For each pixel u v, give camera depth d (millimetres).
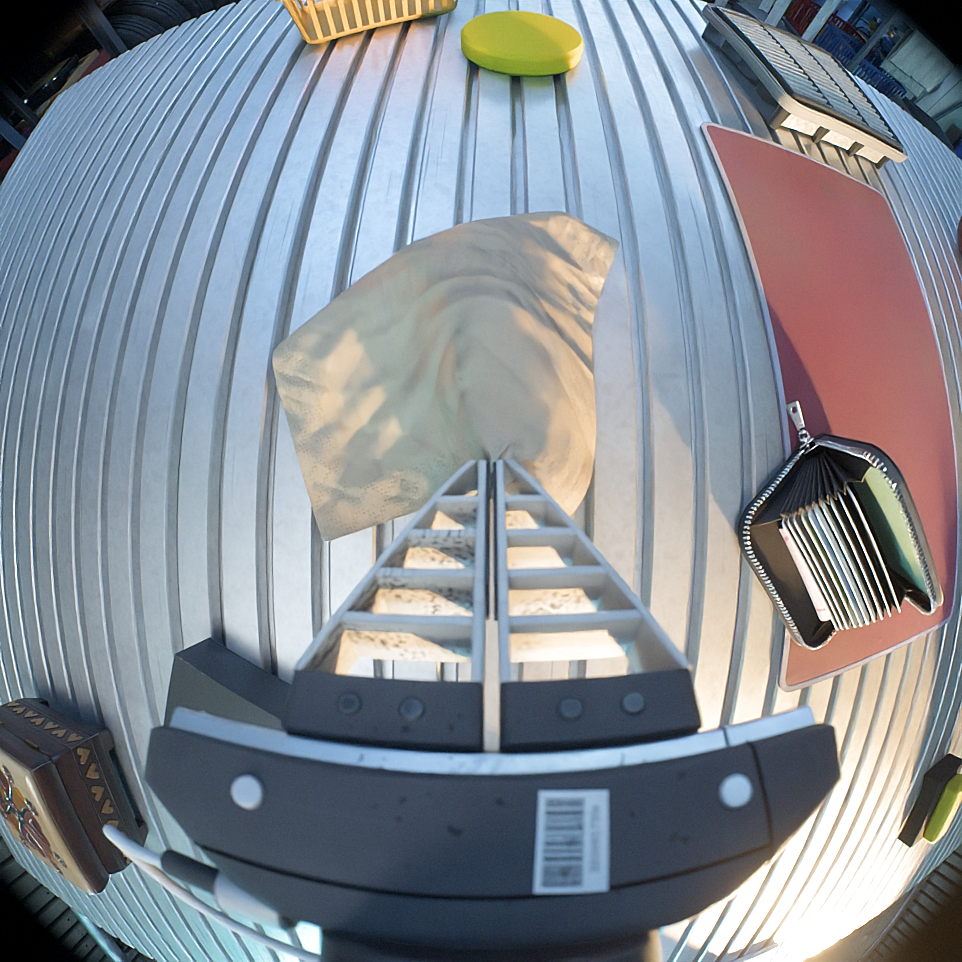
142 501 208
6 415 208
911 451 218
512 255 183
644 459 228
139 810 191
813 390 218
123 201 227
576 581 94
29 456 206
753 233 224
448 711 68
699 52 244
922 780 207
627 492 214
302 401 211
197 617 205
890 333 224
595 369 218
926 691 210
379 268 197
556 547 105
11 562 200
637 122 232
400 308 187
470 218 223
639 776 53
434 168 224
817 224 228
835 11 1059
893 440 218
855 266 227
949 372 229
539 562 109
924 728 208
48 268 216
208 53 238
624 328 220
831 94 200
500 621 83
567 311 189
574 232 216
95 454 208
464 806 51
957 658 212
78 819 127
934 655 212
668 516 214
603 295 221
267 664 210
